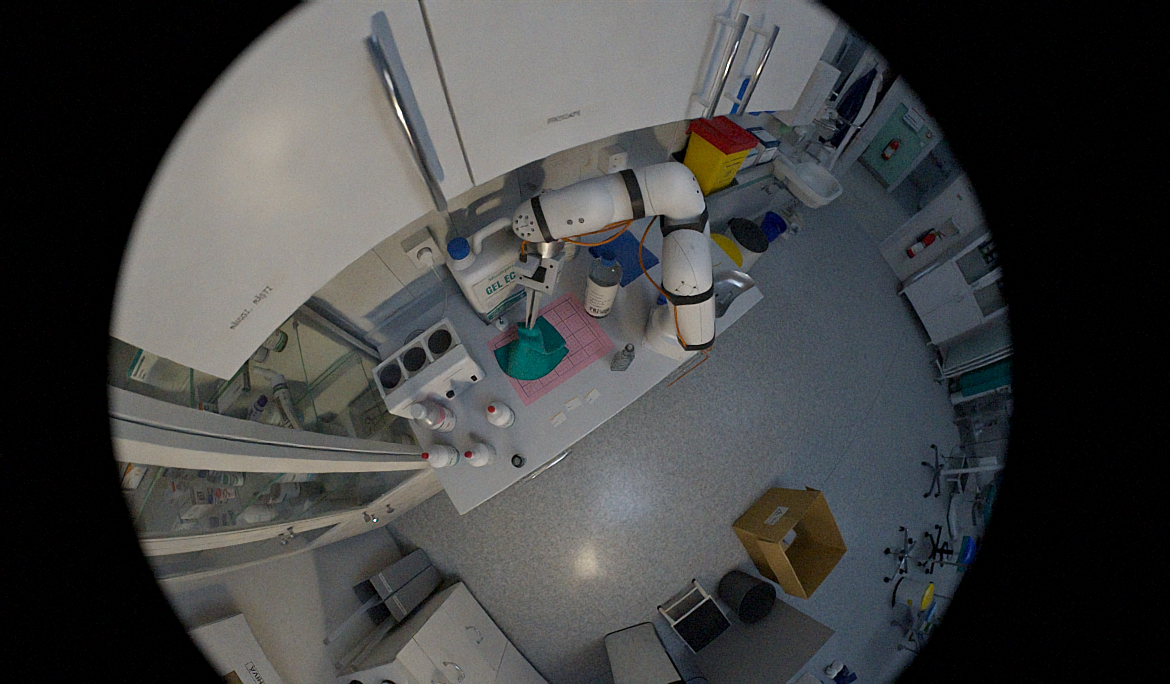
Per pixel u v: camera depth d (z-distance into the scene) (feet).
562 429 2.506
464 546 4.830
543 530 4.927
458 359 2.094
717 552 4.694
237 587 1.424
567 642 4.270
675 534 4.843
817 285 6.317
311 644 1.775
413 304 2.602
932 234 4.265
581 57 0.605
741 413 5.429
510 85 0.612
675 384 5.614
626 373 2.629
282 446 0.960
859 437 5.148
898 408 5.284
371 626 2.807
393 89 0.380
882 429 5.157
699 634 3.667
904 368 5.615
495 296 2.413
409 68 0.422
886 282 6.509
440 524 4.938
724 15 0.510
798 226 6.600
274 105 0.283
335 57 0.289
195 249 0.359
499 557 4.782
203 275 0.424
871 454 5.002
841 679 1.689
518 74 0.587
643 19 0.510
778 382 5.587
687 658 4.034
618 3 0.438
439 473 2.407
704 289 1.285
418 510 5.003
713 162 2.439
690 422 5.410
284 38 0.170
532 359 2.472
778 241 6.696
